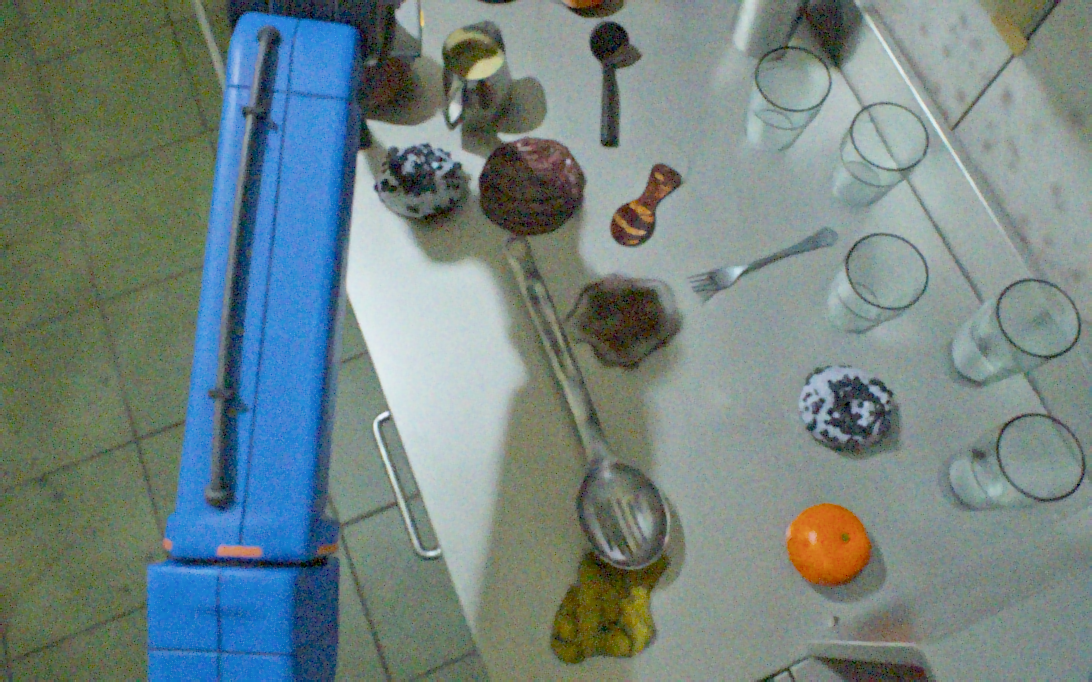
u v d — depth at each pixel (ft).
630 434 2.604
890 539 2.522
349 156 1.574
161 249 5.811
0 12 6.386
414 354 2.669
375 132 2.916
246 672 1.394
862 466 2.589
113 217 5.878
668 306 2.739
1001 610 1.676
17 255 5.771
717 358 2.687
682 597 2.456
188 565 1.401
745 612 2.447
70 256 5.778
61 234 5.827
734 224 2.837
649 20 3.089
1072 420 2.571
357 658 5.016
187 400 5.482
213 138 6.090
